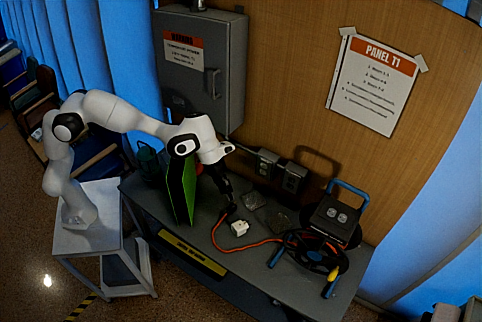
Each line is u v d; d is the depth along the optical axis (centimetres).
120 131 84.7
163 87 115.6
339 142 94.9
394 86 70.2
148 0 116.6
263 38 87.2
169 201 129.7
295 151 110.3
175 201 114.0
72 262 181.0
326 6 67.9
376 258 132.5
